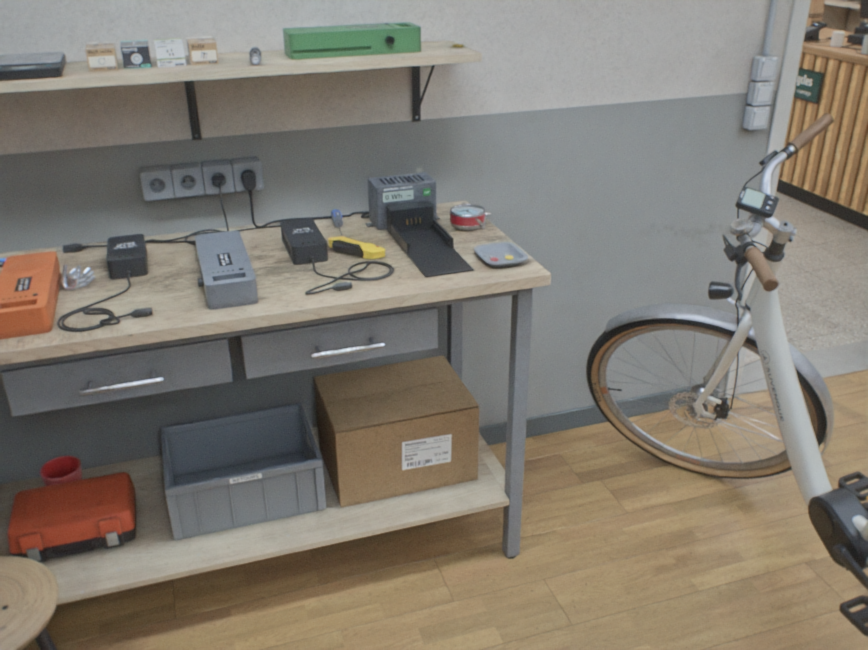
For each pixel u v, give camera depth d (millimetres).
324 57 2021
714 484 2714
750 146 2734
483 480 2387
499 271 2010
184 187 2191
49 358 1741
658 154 2639
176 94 2122
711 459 2836
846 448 2886
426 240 2185
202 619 2221
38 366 1741
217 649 2130
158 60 1921
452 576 2354
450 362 2651
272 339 1876
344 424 2198
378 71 2255
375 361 2644
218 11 2070
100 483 2236
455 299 1984
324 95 2238
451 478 2359
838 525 2032
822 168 5028
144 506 2298
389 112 2313
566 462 2831
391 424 2215
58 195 2139
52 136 2075
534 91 2419
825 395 2276
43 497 2185
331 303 1857
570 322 2815
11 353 1677
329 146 2302
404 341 1985
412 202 2262
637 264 2797
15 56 1919
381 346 1920
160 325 1768
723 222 2833
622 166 2617
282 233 2185
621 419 2773
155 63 1977
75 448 2454
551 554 2430
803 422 2128
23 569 1714
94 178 2148
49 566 2092
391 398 2312
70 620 2222
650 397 3058
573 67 2424
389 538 2498
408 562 2406
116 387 1763
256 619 2219
